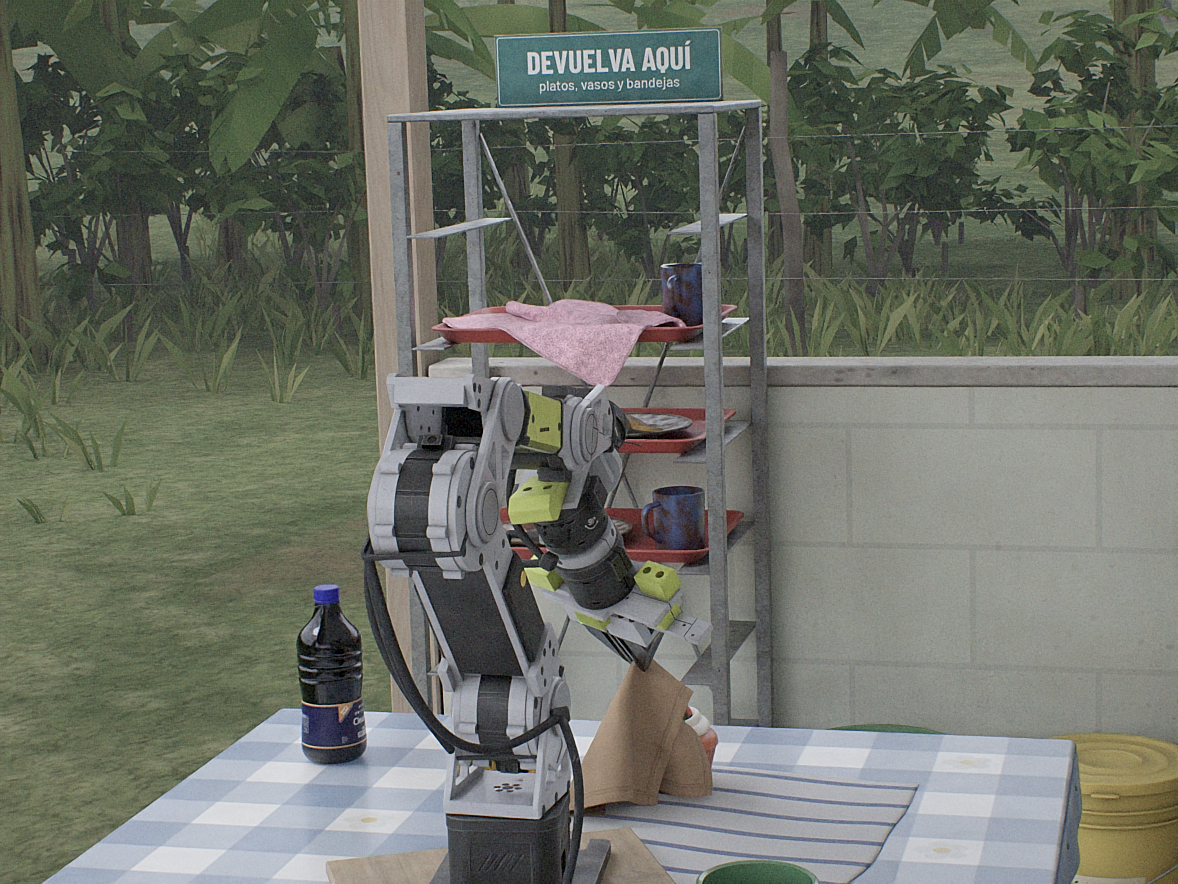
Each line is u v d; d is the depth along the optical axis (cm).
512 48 373.4
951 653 374.6
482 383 156.6
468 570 155.1
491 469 157.6
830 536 376.5
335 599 212.4
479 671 168.9
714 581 340.0
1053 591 368.7
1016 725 373.8
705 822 193.1
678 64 367.0
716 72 365.7
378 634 172.6
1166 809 338.8
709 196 330.7
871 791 199.7
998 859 182.1
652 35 367.3
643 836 190.1
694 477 380.7
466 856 169.4
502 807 168.8
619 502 384.6
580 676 391.5
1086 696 370.2
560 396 177.2
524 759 170.5
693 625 186.2
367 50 382.3
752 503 378.9
